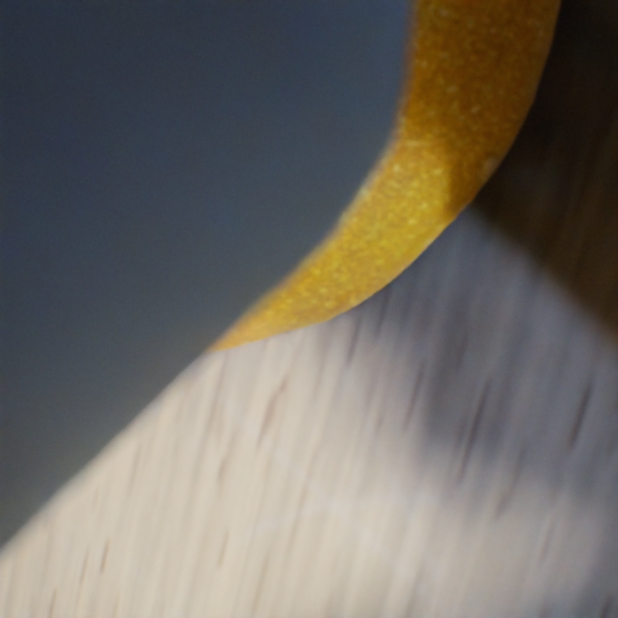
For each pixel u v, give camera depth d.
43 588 0.118
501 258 0.086
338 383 0.095
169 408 0.107
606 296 0.081
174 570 0.107
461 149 0.071
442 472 0.089
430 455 0.090
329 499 0.096
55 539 0.117
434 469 0.089
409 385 0.091
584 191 0.081
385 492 0.092
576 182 0.082
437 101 0.068
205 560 0.104
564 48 0.082
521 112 0.074
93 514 0.113
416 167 0.070
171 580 0.107
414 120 0.068
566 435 0.083
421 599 0.090
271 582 0.100
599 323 0.081
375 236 0.073
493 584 0.086
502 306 0.086
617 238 0.080
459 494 0.088
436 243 0.089
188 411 0.105
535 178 0.084
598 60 0.081
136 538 0.110
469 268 0.087
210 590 0.104
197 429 0.105
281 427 0.099
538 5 0.070
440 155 0.070
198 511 0.105
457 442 0.088
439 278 0.089
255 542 0.101
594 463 0.081
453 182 0.073
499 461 0.086
